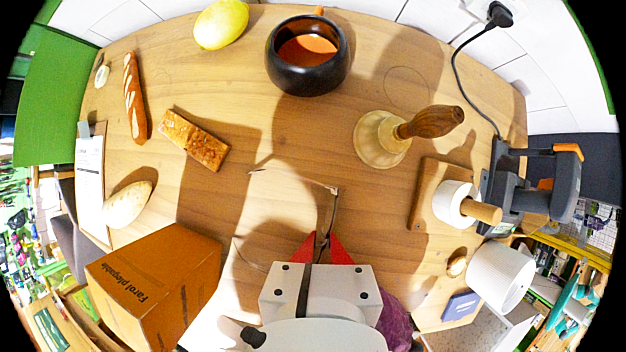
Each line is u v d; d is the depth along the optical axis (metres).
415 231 0.249
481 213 0.158
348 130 0.254
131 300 0.104
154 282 0.142
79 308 0.534
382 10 0.225
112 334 0.682
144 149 0.271
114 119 0.269
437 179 0.239
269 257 0.278
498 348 0.305
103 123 0.267
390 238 0.267
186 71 0.254
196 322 0.480
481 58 0.226
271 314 0.118
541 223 0.508
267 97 0.254
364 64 0.243
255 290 0.287
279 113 0.256
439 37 0.237
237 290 0.289
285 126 0.258
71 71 0.184
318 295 0.122
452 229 0.245
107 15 0.149
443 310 0.279
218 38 0.203
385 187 0.260
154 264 0.167
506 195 0.200
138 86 0.246
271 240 0.275
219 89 0.256
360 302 0.113
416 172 0.256
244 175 0.267
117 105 0.266
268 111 0.257
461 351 0.483
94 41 0.213
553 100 0.153
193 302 0.197
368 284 0.131
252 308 0.292
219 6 0.174
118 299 0.095
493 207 0.144
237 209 0.273
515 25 0.095
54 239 1.120
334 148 0.258
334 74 0.202
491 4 0.082
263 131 0.260
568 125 0.155
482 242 0.261
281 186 0.266
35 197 0.712
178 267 0.183
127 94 0.235
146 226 0.287
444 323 0.283
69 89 0.204
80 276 0.557
